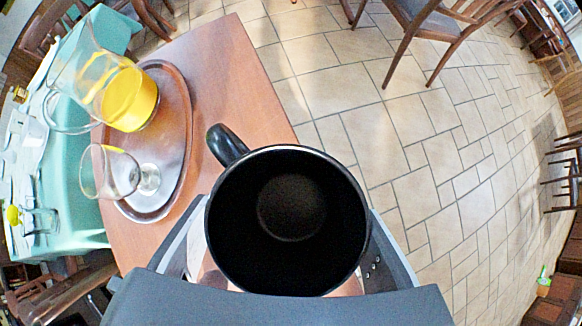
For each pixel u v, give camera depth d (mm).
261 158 112
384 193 958
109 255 487
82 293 234
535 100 1055
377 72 1052
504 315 762
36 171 234
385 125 1006
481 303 821
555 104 1068
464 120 1010
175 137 280
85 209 276
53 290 244
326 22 1109
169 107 287
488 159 972
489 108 1025
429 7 455
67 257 484
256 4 1145
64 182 233
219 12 1143
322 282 100
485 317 791
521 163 961
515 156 972
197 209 89
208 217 94
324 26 1103
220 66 300
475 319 802
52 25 245
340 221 144
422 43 1093
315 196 184
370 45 1081
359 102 1025
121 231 264
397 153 985
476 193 944
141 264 256
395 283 61
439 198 949
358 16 954
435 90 1038
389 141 994
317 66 1057
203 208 93
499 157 972
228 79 296
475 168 966
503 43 1155
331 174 125
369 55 1069
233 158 109
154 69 300
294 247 175
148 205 266
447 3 1196
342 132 1003
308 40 1085
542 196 908
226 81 295
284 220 183
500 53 1123
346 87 1037
